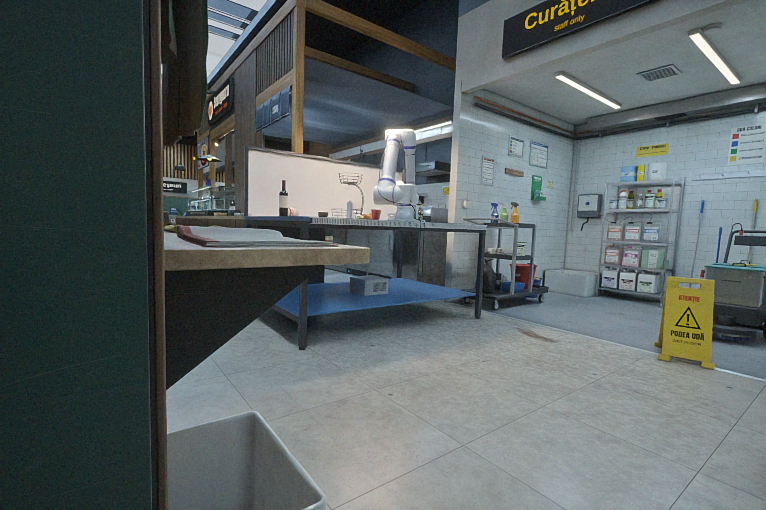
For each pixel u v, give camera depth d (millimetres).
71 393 270
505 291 4281
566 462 1402
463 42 4093
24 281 250
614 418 1751
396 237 5411
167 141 731
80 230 265
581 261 5654
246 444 1096
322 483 1241
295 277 606
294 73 3836
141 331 293
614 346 2880
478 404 1842
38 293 255
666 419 1760
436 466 1351
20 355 252
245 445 1094
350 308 2813
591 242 5533
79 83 257
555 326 3428
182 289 507
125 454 294
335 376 2119
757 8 2651
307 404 1779
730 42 3123
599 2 2937
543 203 5346
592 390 2056
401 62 6313
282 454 928
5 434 251
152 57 311
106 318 279
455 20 5350
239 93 5317
